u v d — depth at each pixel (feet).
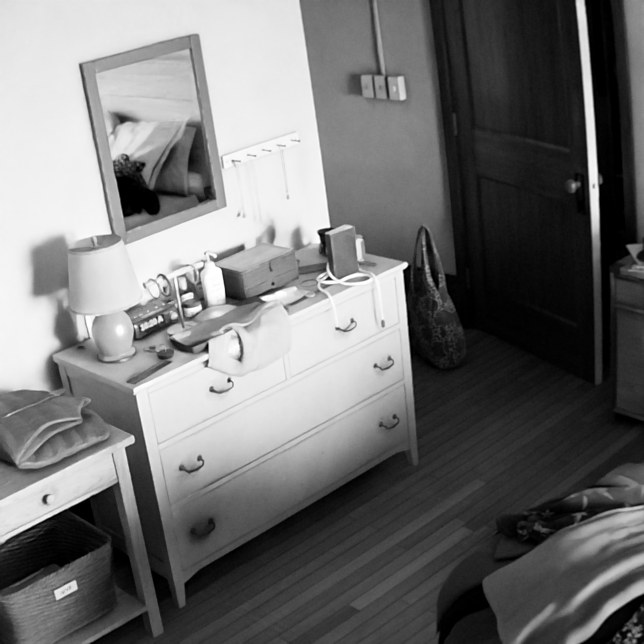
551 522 8.031
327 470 13.504
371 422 13.772
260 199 13.913
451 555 12.598
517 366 16.618
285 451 12.975
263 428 12.662
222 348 11.912
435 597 11.952
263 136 13.680
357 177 18.893
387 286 13.320
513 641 7.629
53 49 11.631
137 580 11.906
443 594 8.543
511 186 15.978
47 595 11.351
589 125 13.926
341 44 17.874
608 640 7.410
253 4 13.054
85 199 12.382
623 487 8.101
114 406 11.973
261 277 13.048
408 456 14.502
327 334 12.900
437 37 16.140
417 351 17.345
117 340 11.886
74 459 10.890
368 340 13.350
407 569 12.515
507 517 8.394
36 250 12.177
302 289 13.084
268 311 12.365
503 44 14.969
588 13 19.000
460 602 8.311
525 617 7.580
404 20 16.585
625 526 7.540
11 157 11.688
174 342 12.084
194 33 12.659
